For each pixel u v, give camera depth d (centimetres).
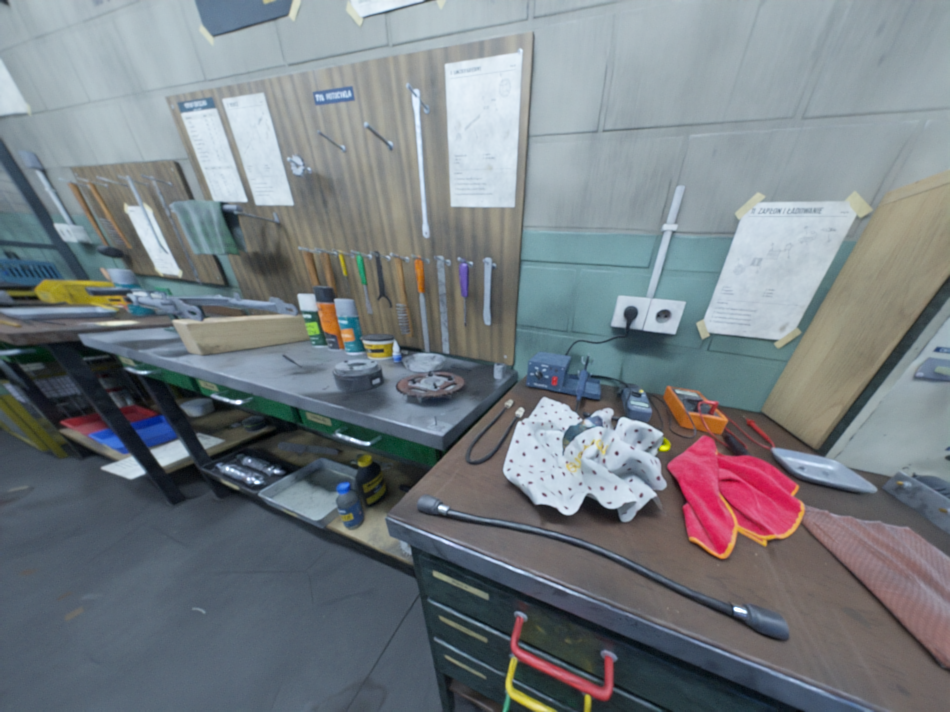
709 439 45.6
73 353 83.4
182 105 84.5
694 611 22.2
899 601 23.7
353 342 84.6
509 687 31.4
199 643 72.8
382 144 69.8
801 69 44.8
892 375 40.1
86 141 108.2
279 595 85.2
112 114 97.7
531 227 68.2
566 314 74.2
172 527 103.2
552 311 75.1
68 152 114.5
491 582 29.2
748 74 46.8
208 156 89.4
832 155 47.4
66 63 94.8
